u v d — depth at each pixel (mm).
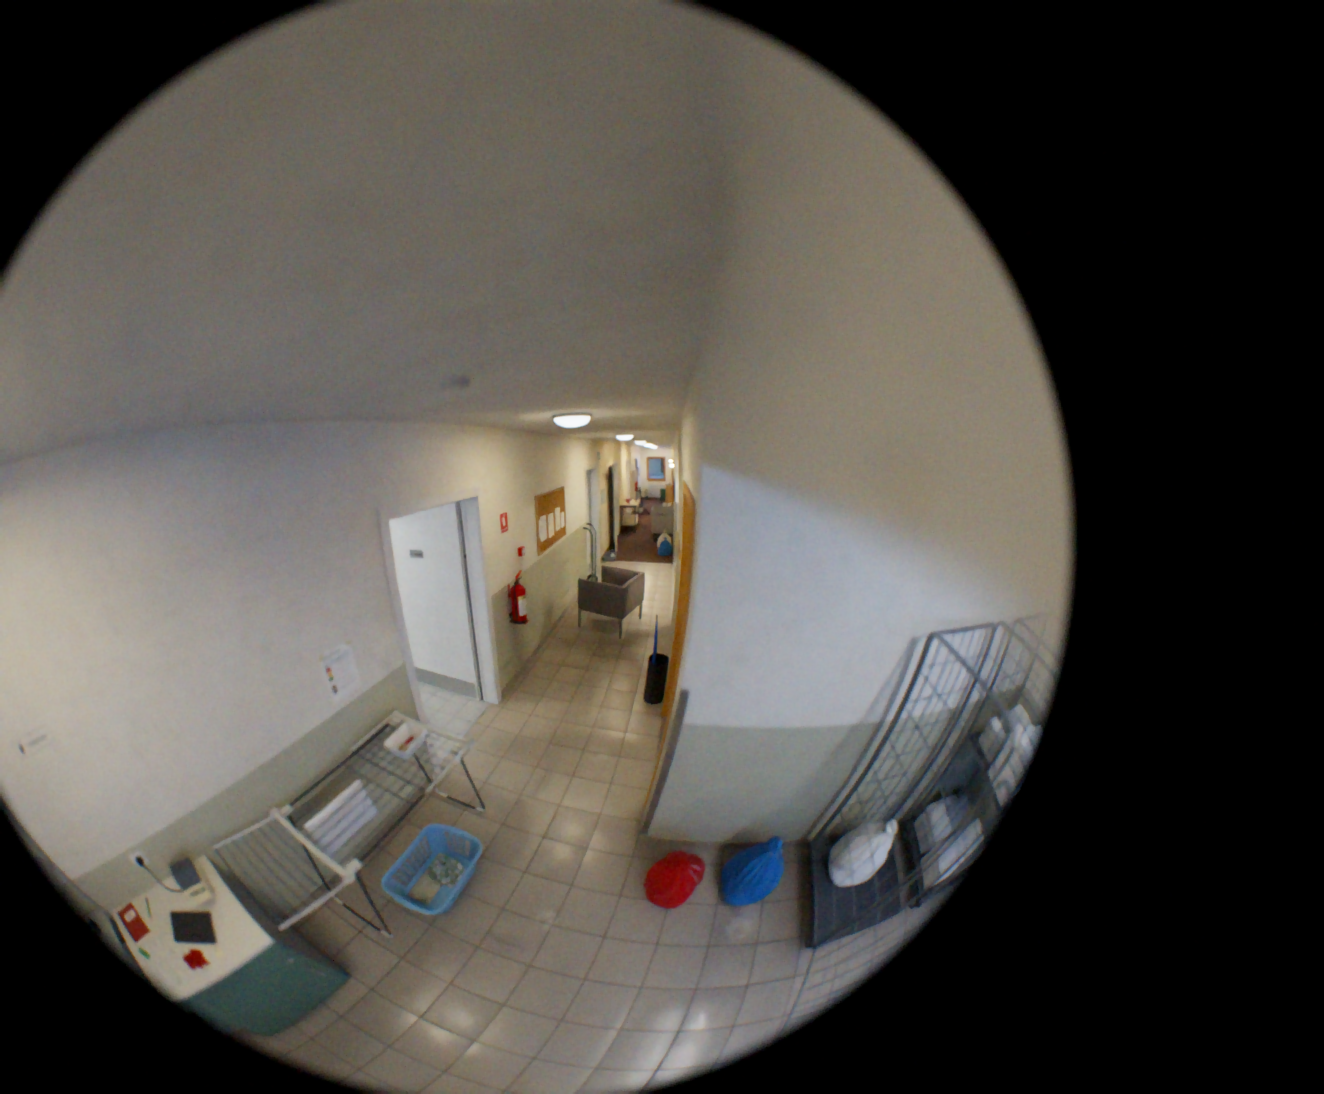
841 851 662
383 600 1946
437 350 791
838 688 976
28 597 312
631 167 188
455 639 3270
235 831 900
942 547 56
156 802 609
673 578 6179
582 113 124
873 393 96
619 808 1924
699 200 216
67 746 325
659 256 359
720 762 1298
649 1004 440
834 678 983
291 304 402
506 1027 421
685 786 1408
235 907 508
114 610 659
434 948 951
